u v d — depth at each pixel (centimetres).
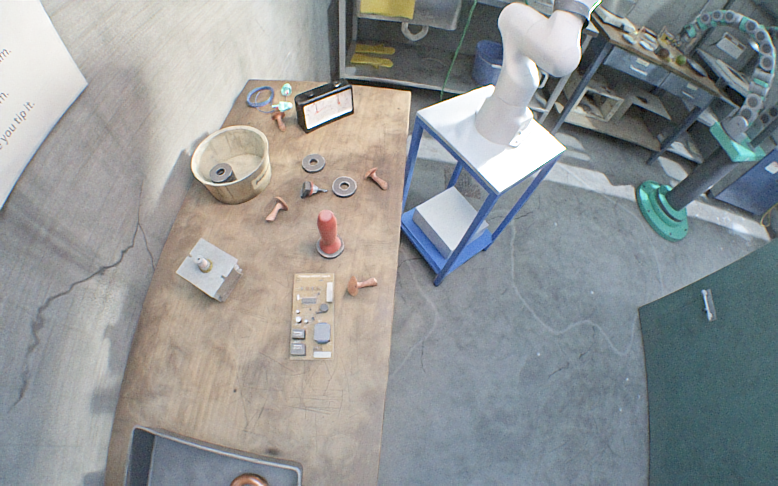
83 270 37.9
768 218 222.8
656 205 187.2
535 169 89.3
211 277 50.6
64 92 28.4
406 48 214.8
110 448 40.3
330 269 61.5
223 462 43.0
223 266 51.7
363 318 57.8
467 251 147.3
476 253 150.6
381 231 66.4
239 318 55.3
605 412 129.3
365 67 197.8
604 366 140.6
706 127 214.2
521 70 72.6
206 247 53.0
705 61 169.7
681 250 182.2
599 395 133.4
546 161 91.2
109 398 42.8
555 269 164.4
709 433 87.7
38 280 29.1
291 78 127.4
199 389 48.4
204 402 47.5
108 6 31.0
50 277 31.2
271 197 67.9
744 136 109.3
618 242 178.1
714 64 152.3
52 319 31.5
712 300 105.2
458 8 148.6
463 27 202.9
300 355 52.4
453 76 202.4
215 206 65.6
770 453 55.8
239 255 61.0
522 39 64.6
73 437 32.7
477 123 93.6
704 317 108.2
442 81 197.9
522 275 160.9
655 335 138.6
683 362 114.9
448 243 136.7
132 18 36.8
